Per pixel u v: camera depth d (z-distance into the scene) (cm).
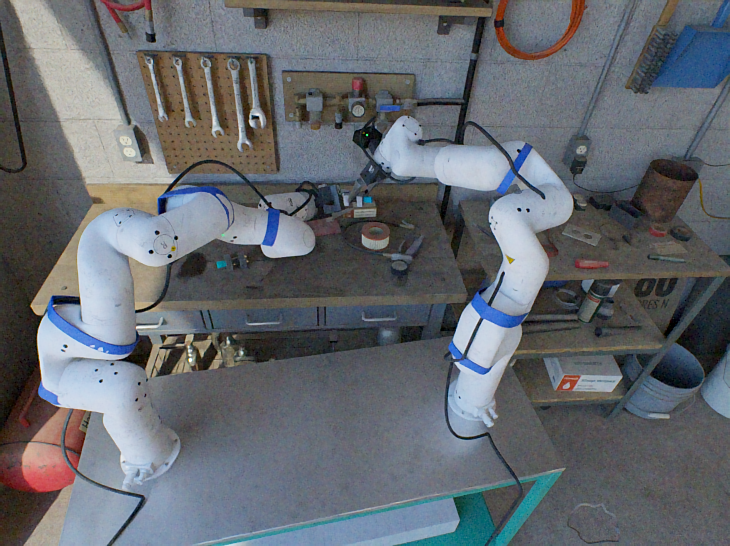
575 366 189.6
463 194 172.7
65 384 82.5
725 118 160.9
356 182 125.2
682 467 190.6
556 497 178.2
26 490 158.4
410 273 139.0
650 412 200.8
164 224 76.2
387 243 147.1
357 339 206.2
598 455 192.5
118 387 82.6
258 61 132.1
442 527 141.5
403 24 131.2
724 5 130.8
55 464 153.9
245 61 131.8
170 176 156.8
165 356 193.7
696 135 163.4
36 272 179.3
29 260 175.1
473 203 166.0
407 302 134.0
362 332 209.4
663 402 195.8
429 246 149.3
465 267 198.4
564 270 140.8
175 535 92.7
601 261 141.2
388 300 132.7
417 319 146.2
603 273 140.8
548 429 200.2
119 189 154.0
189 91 136.0
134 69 132.8
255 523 95.1
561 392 193.4
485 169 84.8
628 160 169.1
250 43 130.9
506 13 131.6
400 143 107.3
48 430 155.9
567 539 167.2
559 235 154.3
